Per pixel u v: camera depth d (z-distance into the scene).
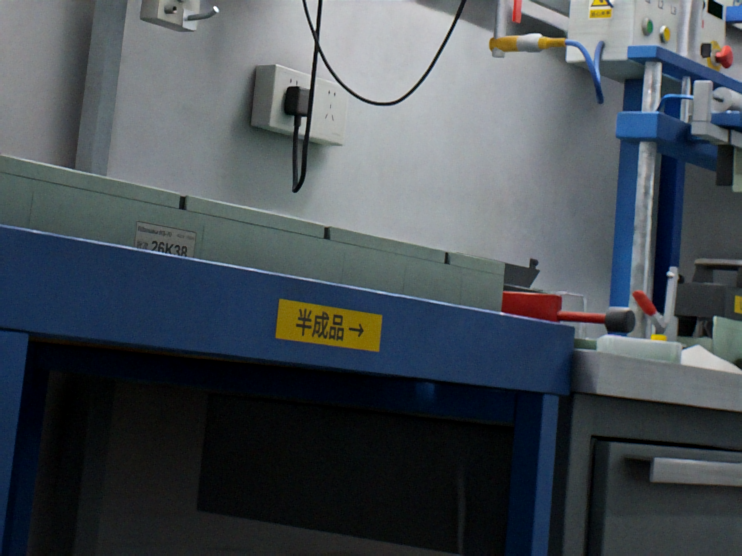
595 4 3.095
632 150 3.163
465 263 1.733
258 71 2.600
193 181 2.493
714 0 3.283
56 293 1.267
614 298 3.124
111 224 1.366
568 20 3.293
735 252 3.785
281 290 1.457
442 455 1.969
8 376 1.222
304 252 1.544
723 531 2.048
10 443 1.222
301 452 2.080
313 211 2.695
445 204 2.964
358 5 2.802
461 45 3.019
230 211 1.472
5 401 1.220
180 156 2.474
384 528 1.993
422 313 1.608
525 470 1.745
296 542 2.634
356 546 2.744
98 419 2.227
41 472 2.254
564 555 1.808
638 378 1.852
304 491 2.066
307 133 2.525
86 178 1.348
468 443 1.953
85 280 1.289
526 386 1.736
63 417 2.287
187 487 2.459
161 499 2.419
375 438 2.024
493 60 3.093
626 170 3.162
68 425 2.233
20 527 2.135
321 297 1.497
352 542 2.736
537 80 3.201
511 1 3.145
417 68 2.918
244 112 2.582
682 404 1.925
